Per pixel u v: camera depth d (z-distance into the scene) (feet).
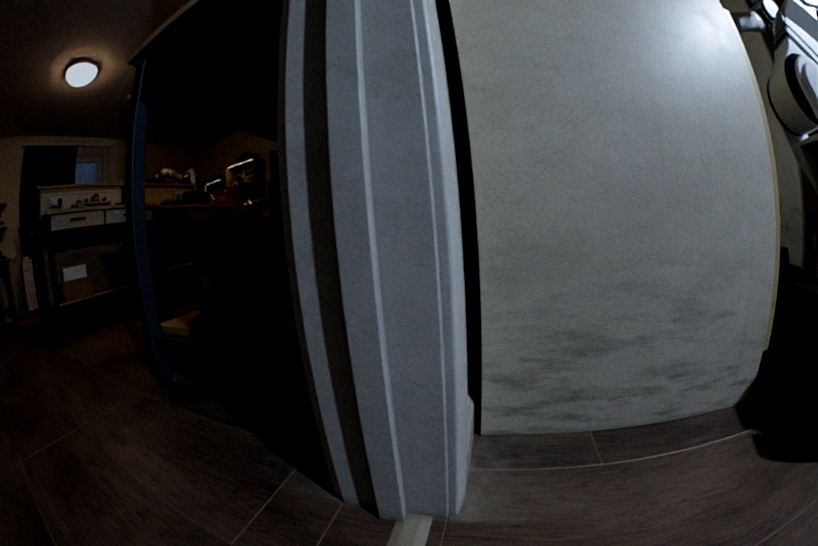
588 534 0.692
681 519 0.574
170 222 7.607
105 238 5.819
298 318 0.887
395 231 0.743
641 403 1.128
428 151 0.689
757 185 0.759
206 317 2.146
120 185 6.109
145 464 1.037
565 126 1.012
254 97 2.159
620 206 1.017
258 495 0.999
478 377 1.756
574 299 1.138
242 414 1.618
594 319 1.130
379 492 0.884
